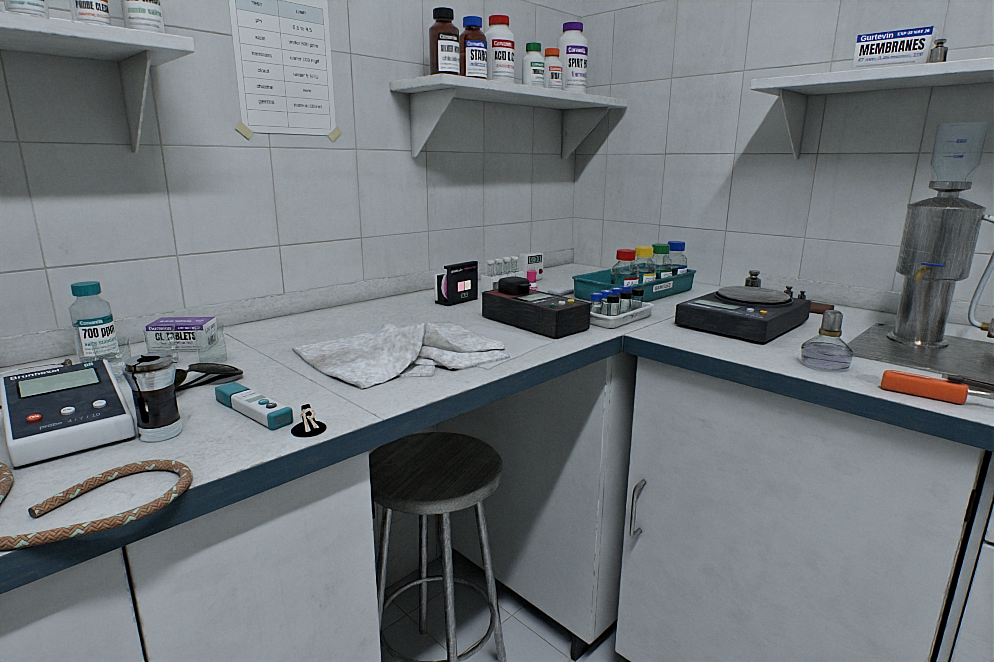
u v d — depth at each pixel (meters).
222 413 0.791
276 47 1.176
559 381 1.312
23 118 0.925
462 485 1.136
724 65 1.526
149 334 0.947
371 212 1.411
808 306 1.247
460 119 1.548
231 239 1.190
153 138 1.057
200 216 1.139
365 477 0.803
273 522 0.715
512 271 1.578
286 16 1.177
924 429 0.826
